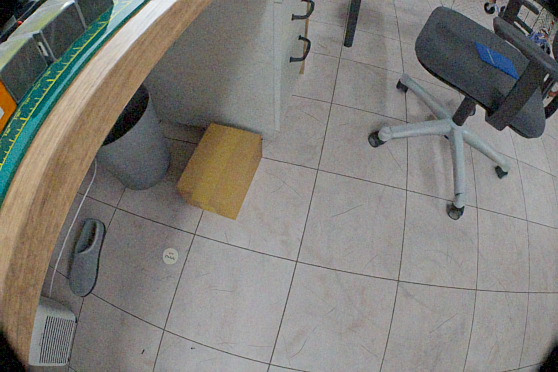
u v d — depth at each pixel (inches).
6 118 3.49
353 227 33.52
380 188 36.05
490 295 28.52
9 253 2.55
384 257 31.72
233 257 31.59
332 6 58.97
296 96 43.34
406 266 31.13
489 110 22.47
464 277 30.06
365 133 40.23
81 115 3.82
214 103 34.49
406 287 29.89
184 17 6.03
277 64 27.14
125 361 24.54
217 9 22.39
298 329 27.84
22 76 3.65
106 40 4.71
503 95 20.72
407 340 26.77
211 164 32.22
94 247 29.31
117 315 27.26
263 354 26.40
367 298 29.44
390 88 45.16
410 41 53.36
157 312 28.00
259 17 22.53
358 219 34.01
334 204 34.92
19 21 4.15
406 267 31.07
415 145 39.54
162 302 28.62
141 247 31.62
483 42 25.37
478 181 36.86
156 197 34.86
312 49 49.51
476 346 25.33
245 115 35.25
